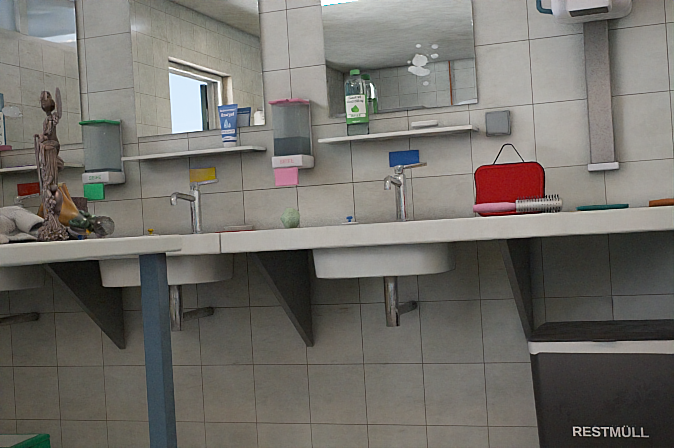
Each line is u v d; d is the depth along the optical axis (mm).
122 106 3387
